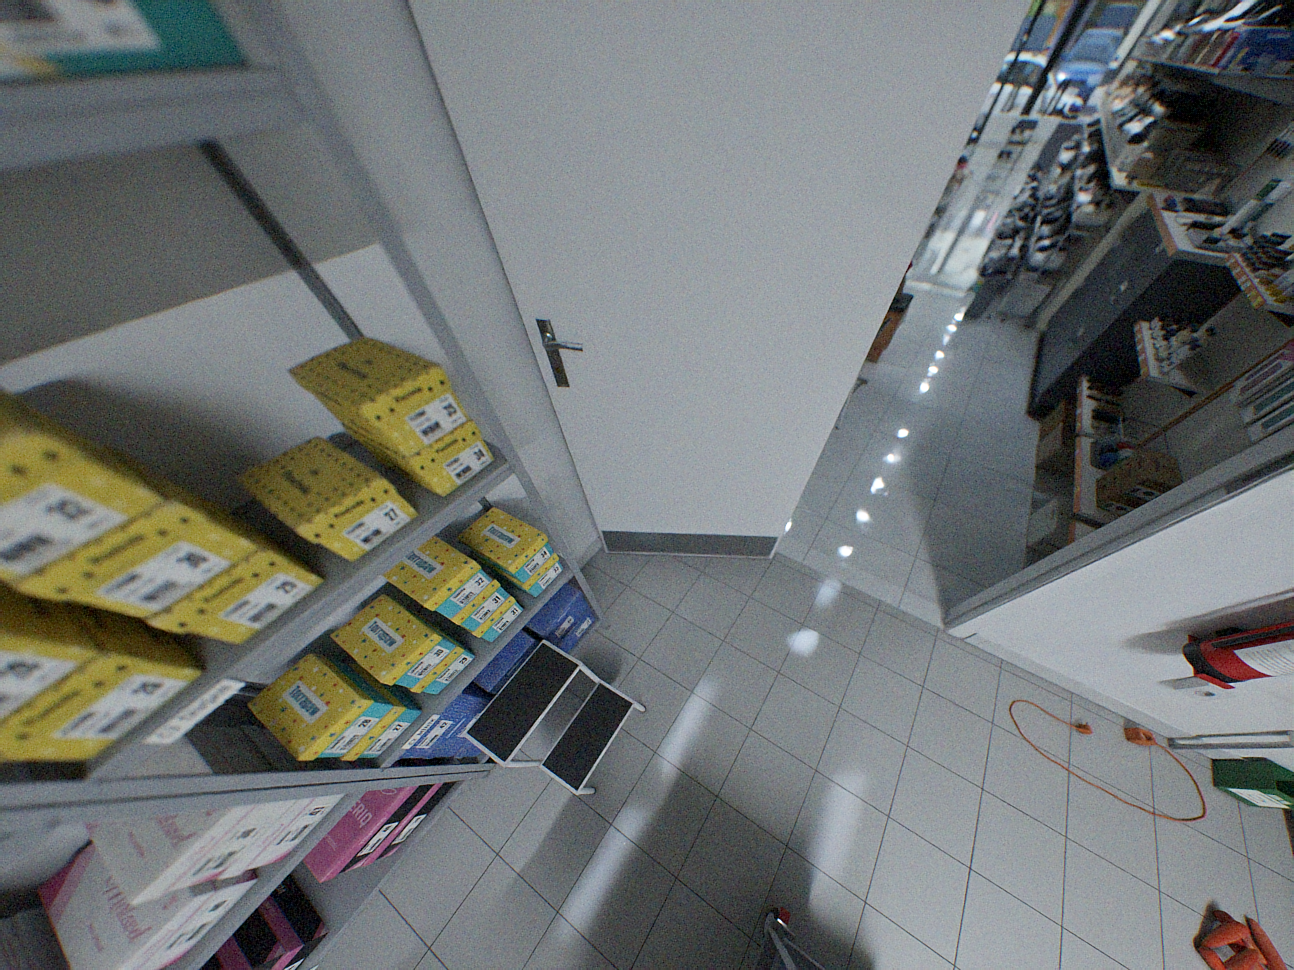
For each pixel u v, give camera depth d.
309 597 0.508
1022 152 6.878
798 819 1.188
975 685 1.431
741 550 1.699
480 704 1.033
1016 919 1.056
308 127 0.476
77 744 0.380
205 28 0.252
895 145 0.558
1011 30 0.461
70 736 0.372
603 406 1.018
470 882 1.097
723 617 1.589
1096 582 1.038
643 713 1.368
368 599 0.892
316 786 0.653
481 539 0.882
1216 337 1.631
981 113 8.338
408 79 0.529
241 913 0.649
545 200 0.634
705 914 1.061
